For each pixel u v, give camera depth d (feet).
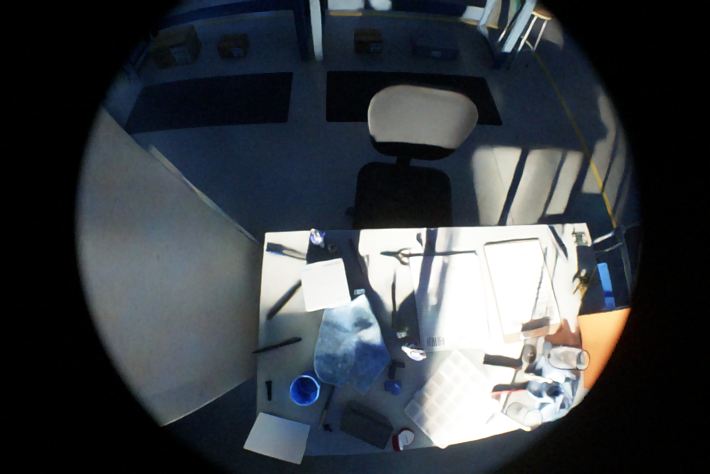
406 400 2.112
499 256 2.619
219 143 5.934
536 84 7.357
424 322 2.350
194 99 6.401
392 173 4.012
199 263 1.626
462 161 6.054
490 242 2.684
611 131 6.945
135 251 1.057
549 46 8.386
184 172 5.610
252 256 2.652
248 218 5.279
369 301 2.376
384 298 2.428
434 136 3.450
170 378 1.204
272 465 3.681
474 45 7.860
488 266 2.576
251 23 7.806
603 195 5.965
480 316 2.387
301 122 6.252
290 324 2.303
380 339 2.214
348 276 2.487
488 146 6.271
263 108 6.335
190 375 1.399
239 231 2.331
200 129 6.072
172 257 1.341
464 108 2.955
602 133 6.843
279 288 2.415
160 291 1.219
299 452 1.704
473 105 2.946
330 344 2.247
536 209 5.687
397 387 1.983
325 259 2.537
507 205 5.682
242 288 2.343
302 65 7.031
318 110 6.417
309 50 7.299
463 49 7.722
